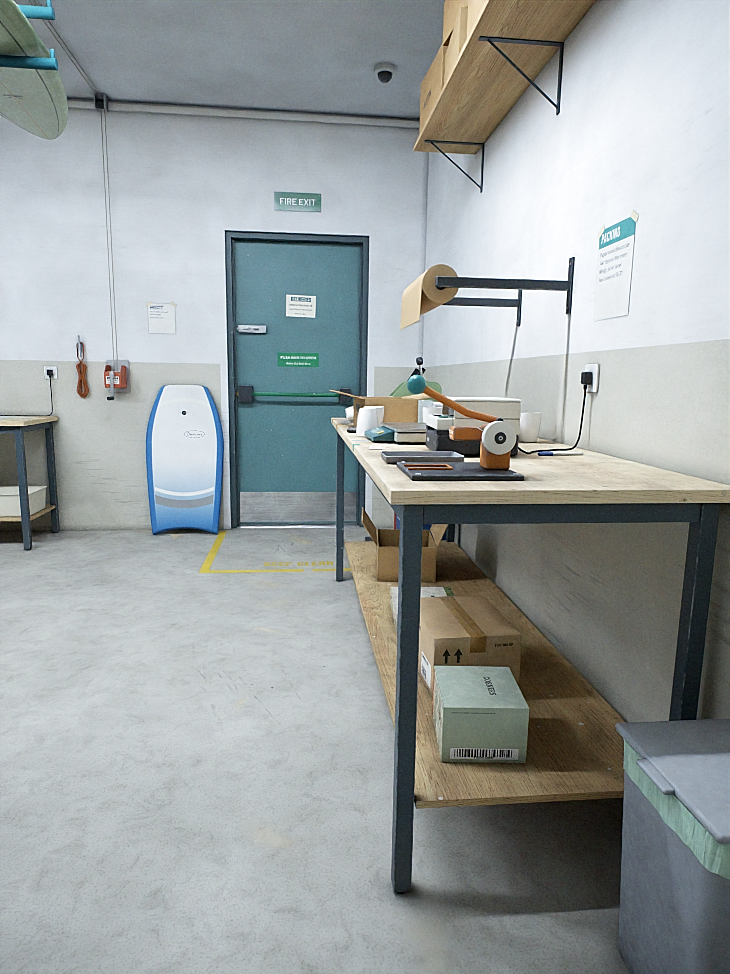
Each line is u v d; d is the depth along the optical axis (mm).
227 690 2297
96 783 1762
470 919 1336
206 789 1744
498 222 2887
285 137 4329
